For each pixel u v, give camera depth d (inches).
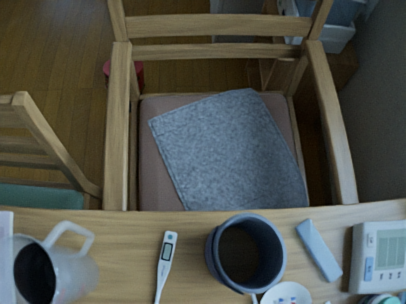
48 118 52.64
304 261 19.36
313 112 49.37
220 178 31.74
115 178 23.44
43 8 62.15
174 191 31.33
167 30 27.63
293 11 32.71
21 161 27.21
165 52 30.19
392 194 30.39
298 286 18.23
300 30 28.00
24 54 57.59
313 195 48.90
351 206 20.70
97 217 20.14
